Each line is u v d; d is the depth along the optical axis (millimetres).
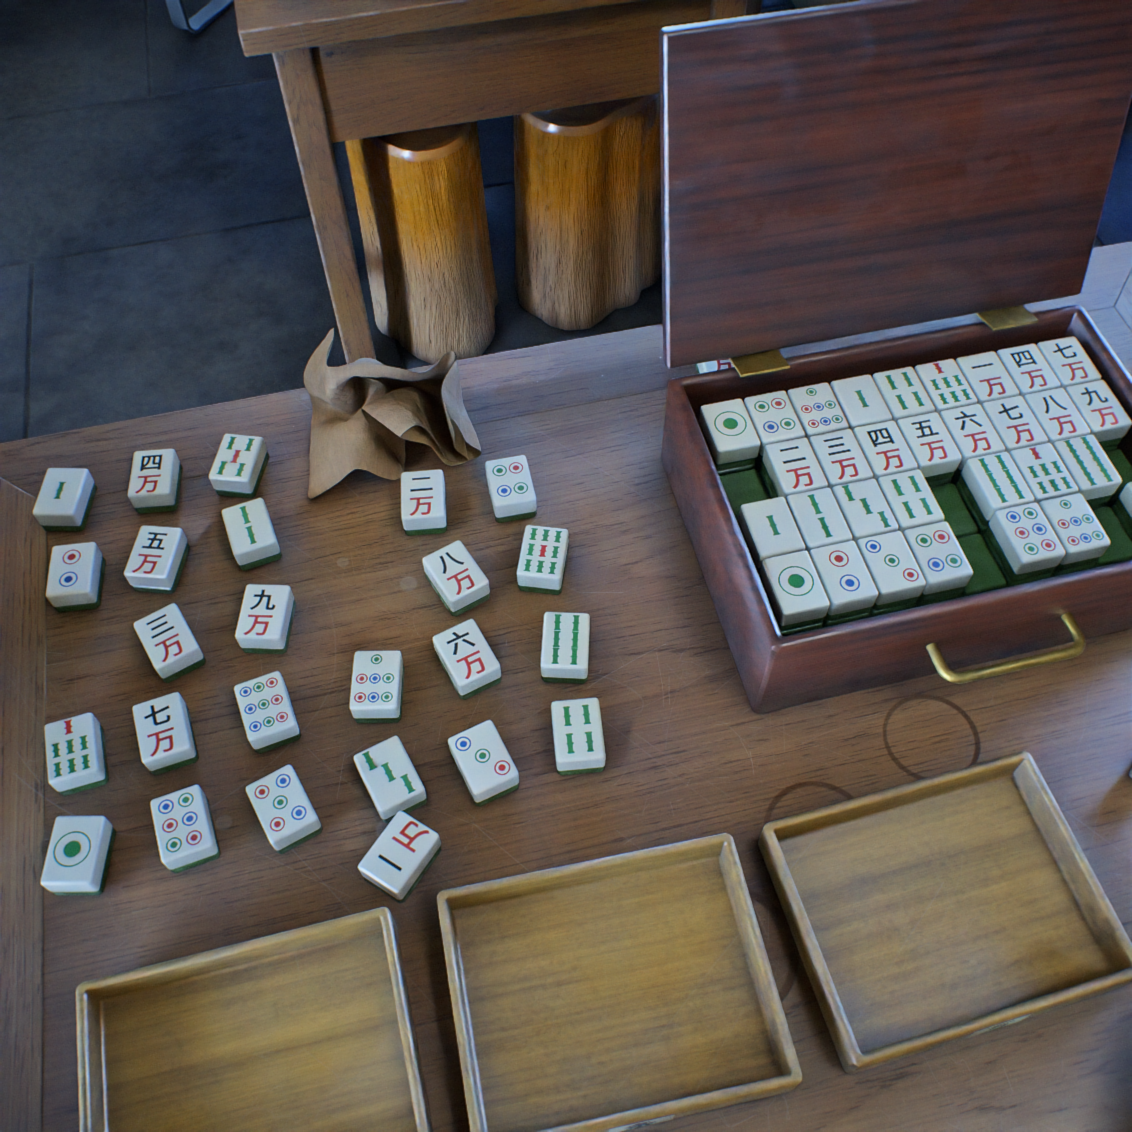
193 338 1839
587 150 1570
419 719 628
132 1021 535
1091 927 558
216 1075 522
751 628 597
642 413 749
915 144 605
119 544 693
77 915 569
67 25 2338
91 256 1948
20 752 617
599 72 1425
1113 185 2044
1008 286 681
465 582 652
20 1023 540
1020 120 610
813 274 644
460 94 1404
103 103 2191
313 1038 531
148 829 593
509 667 646
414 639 656
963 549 629
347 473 693
